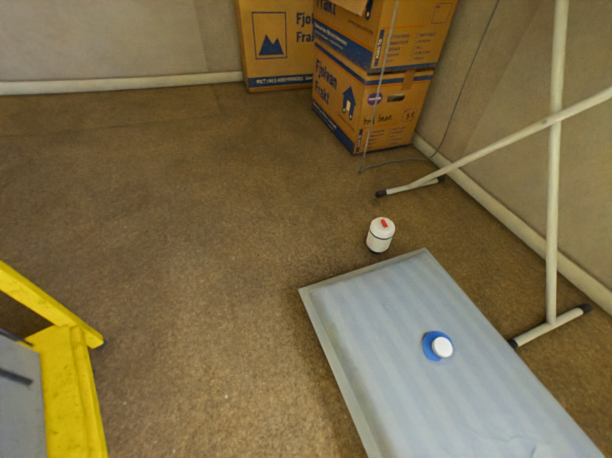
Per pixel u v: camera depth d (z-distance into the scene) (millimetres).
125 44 1596
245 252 961
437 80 1276
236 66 1879
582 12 793
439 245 1042
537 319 864
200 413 646
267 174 1258
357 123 1275
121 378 684
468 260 1003
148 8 1533
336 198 1180
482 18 1032
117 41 1576
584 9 788
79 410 514
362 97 1186
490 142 1117
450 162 1316
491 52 1030
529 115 965
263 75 1776
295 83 1885
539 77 913
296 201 1151
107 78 1669
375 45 1034
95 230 982
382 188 1246
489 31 1020
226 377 699
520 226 1078
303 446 618
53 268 872
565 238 958
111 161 1247
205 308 817
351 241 1026
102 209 1050
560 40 651
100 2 1458
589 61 800
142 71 1707
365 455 614
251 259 944
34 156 1231
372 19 1006
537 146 966
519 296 916
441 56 1226
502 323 847
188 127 1484
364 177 1291
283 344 763
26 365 522
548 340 821
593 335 843
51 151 1263
